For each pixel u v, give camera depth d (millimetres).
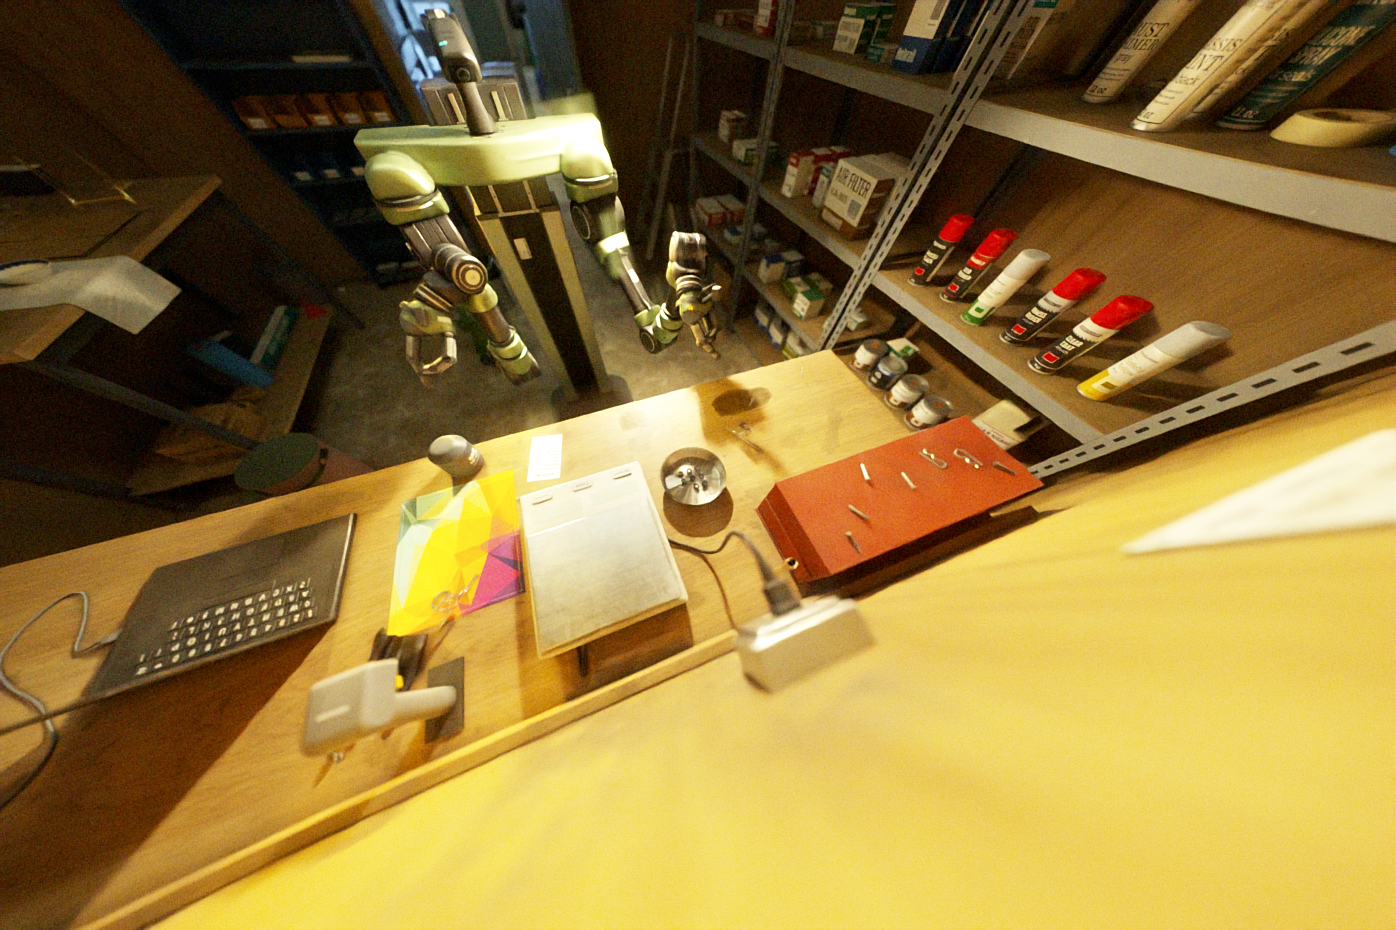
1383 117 534
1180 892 59
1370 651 92
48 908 398
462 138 690
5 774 459
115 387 1097
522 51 7912
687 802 142
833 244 1267
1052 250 1016
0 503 1200
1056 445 1151
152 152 1970
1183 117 587
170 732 477
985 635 186
